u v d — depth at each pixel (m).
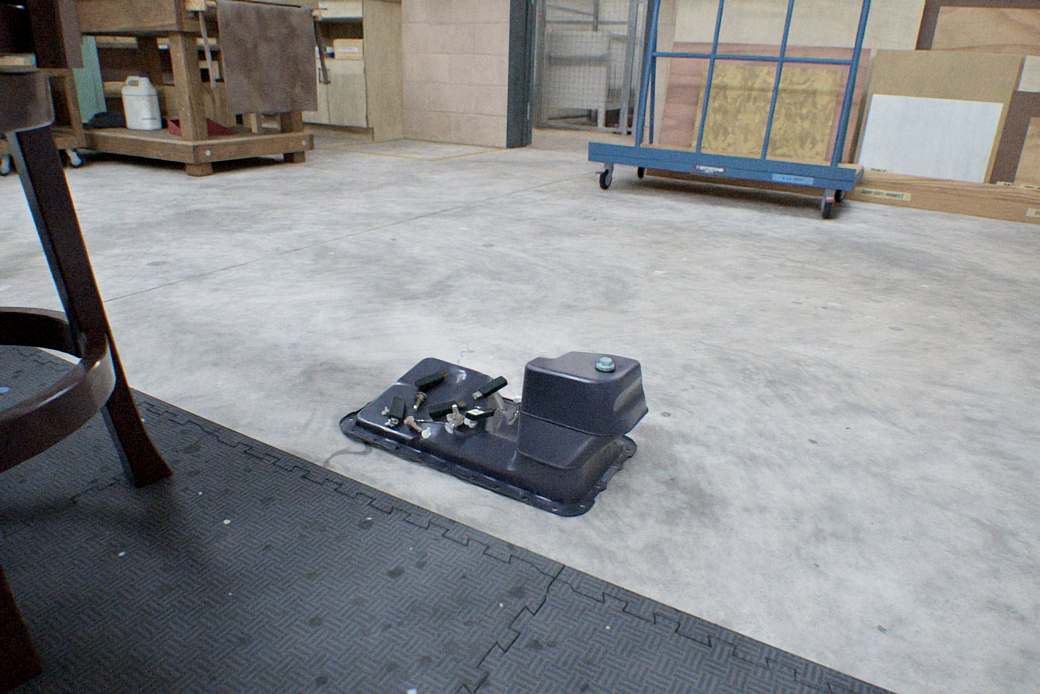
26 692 0.597
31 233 2.176
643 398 0.960
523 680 0.640
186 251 2.028
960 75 3.074
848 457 1.059
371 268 1.926
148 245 2.078
